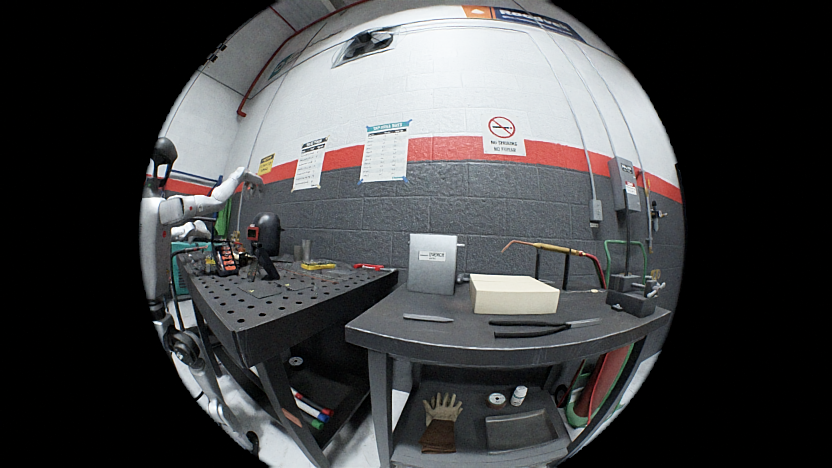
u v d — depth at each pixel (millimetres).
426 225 966
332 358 1087
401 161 1018
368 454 407
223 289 286
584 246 739
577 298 442
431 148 979
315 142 1208
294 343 279
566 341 222
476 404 651
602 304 339
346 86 1190
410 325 344
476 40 926
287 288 423
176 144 761
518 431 394
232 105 1509
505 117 875
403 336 297
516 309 386
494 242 876
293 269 672
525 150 846
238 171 478
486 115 904
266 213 938
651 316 149
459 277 751
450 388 806
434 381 904
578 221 756
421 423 545
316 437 343
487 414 563
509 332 277
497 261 868
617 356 369
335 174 1133
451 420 501
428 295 565
